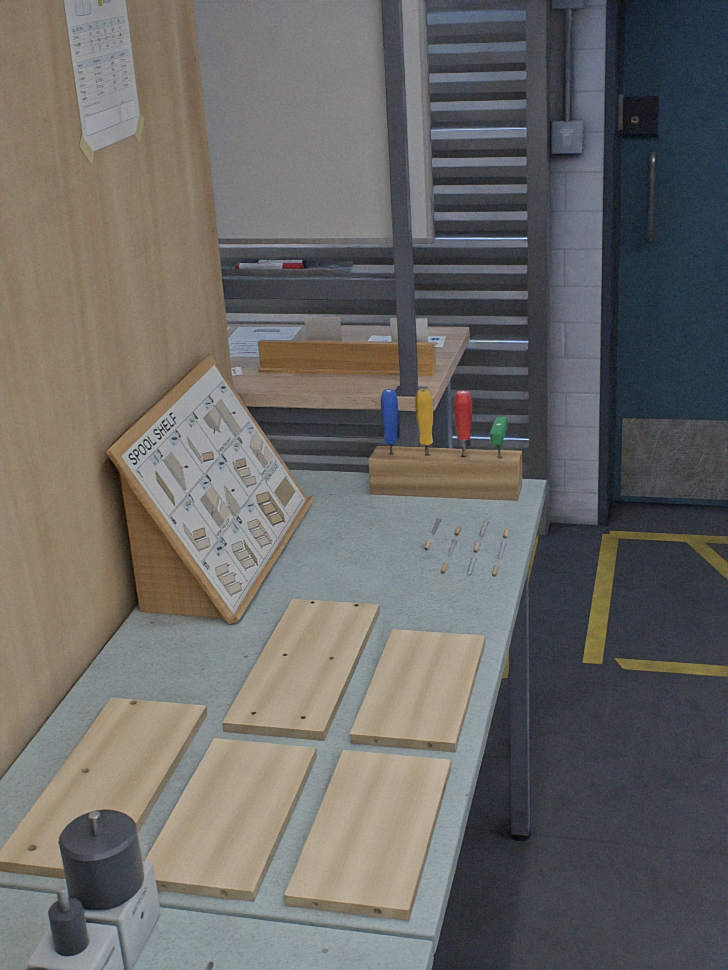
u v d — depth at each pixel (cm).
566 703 313.3
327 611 196.8
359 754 162.7
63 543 180.6
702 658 328.3
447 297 377.0
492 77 350.9
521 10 343.4
